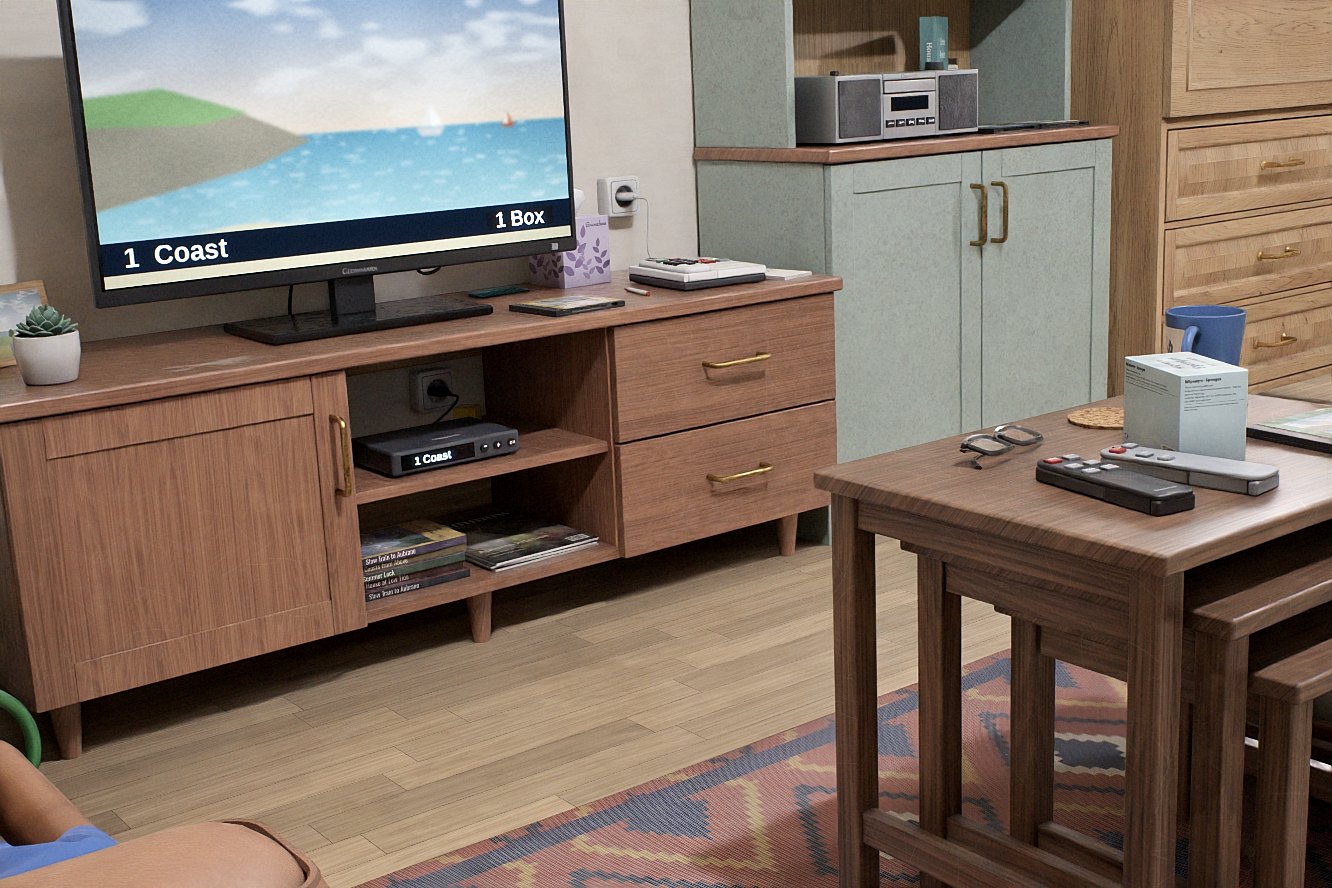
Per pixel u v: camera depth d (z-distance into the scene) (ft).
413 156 8.446
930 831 5.406
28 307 7.677
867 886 5.516
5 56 7.885
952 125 10.279
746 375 9.197
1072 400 11.239
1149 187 11.347
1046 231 10.797
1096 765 6.819
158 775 7.166
